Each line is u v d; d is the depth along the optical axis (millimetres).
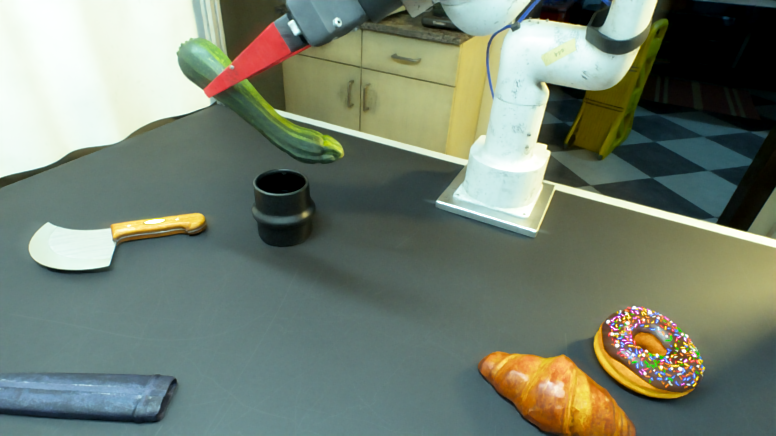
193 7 995
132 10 896
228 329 535
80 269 608
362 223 729
